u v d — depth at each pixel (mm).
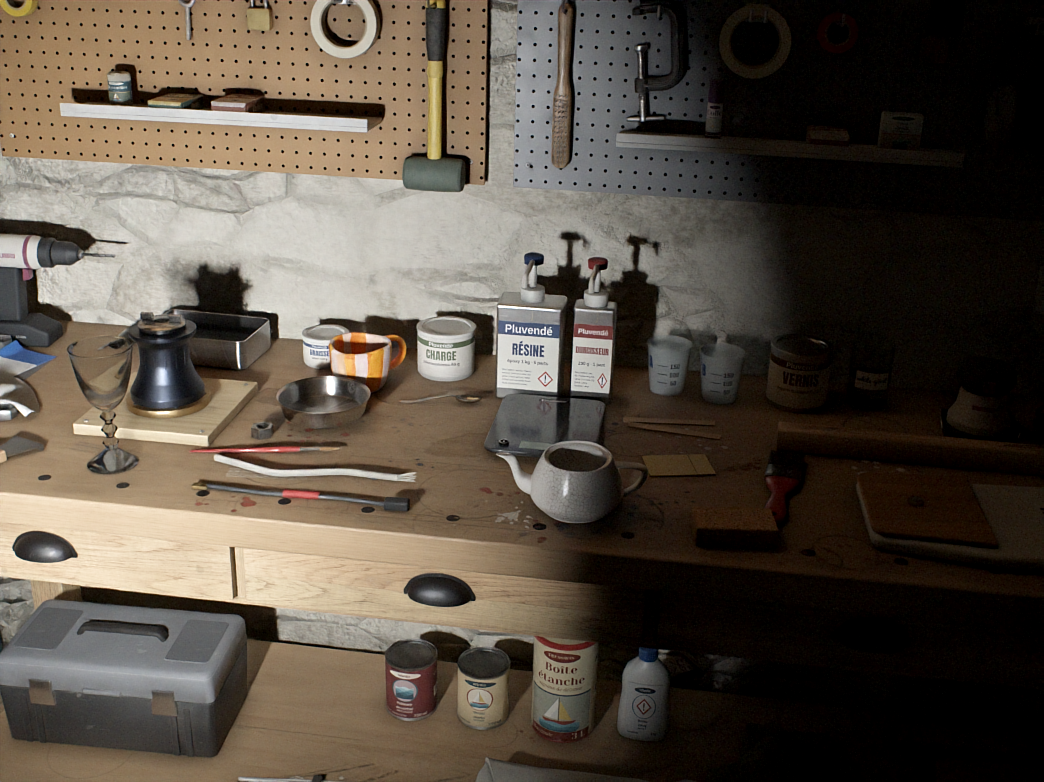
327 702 2341
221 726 2194
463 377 2141
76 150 2208
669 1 1942
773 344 2046
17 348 2199
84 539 1789
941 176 1999
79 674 2134
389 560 1658
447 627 2506
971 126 1963
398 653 2300
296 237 2234
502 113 2092
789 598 1589
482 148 2096
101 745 2195
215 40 2094
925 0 1902
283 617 2558
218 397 1996
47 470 1779
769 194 2052
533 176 2101
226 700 2209
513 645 2498
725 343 2188
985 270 2070
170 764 2165
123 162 2203
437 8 1986
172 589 1800
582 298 2196
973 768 2155
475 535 1640
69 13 2114
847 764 2175
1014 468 1851
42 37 2137
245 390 2026
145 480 1759
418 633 2522
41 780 2116
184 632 2228
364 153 2130
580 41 2004
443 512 1696
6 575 1854
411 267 2222
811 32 1946
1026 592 1542
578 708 2227
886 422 2022
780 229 2096
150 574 1795
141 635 2203
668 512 1714
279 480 1771
